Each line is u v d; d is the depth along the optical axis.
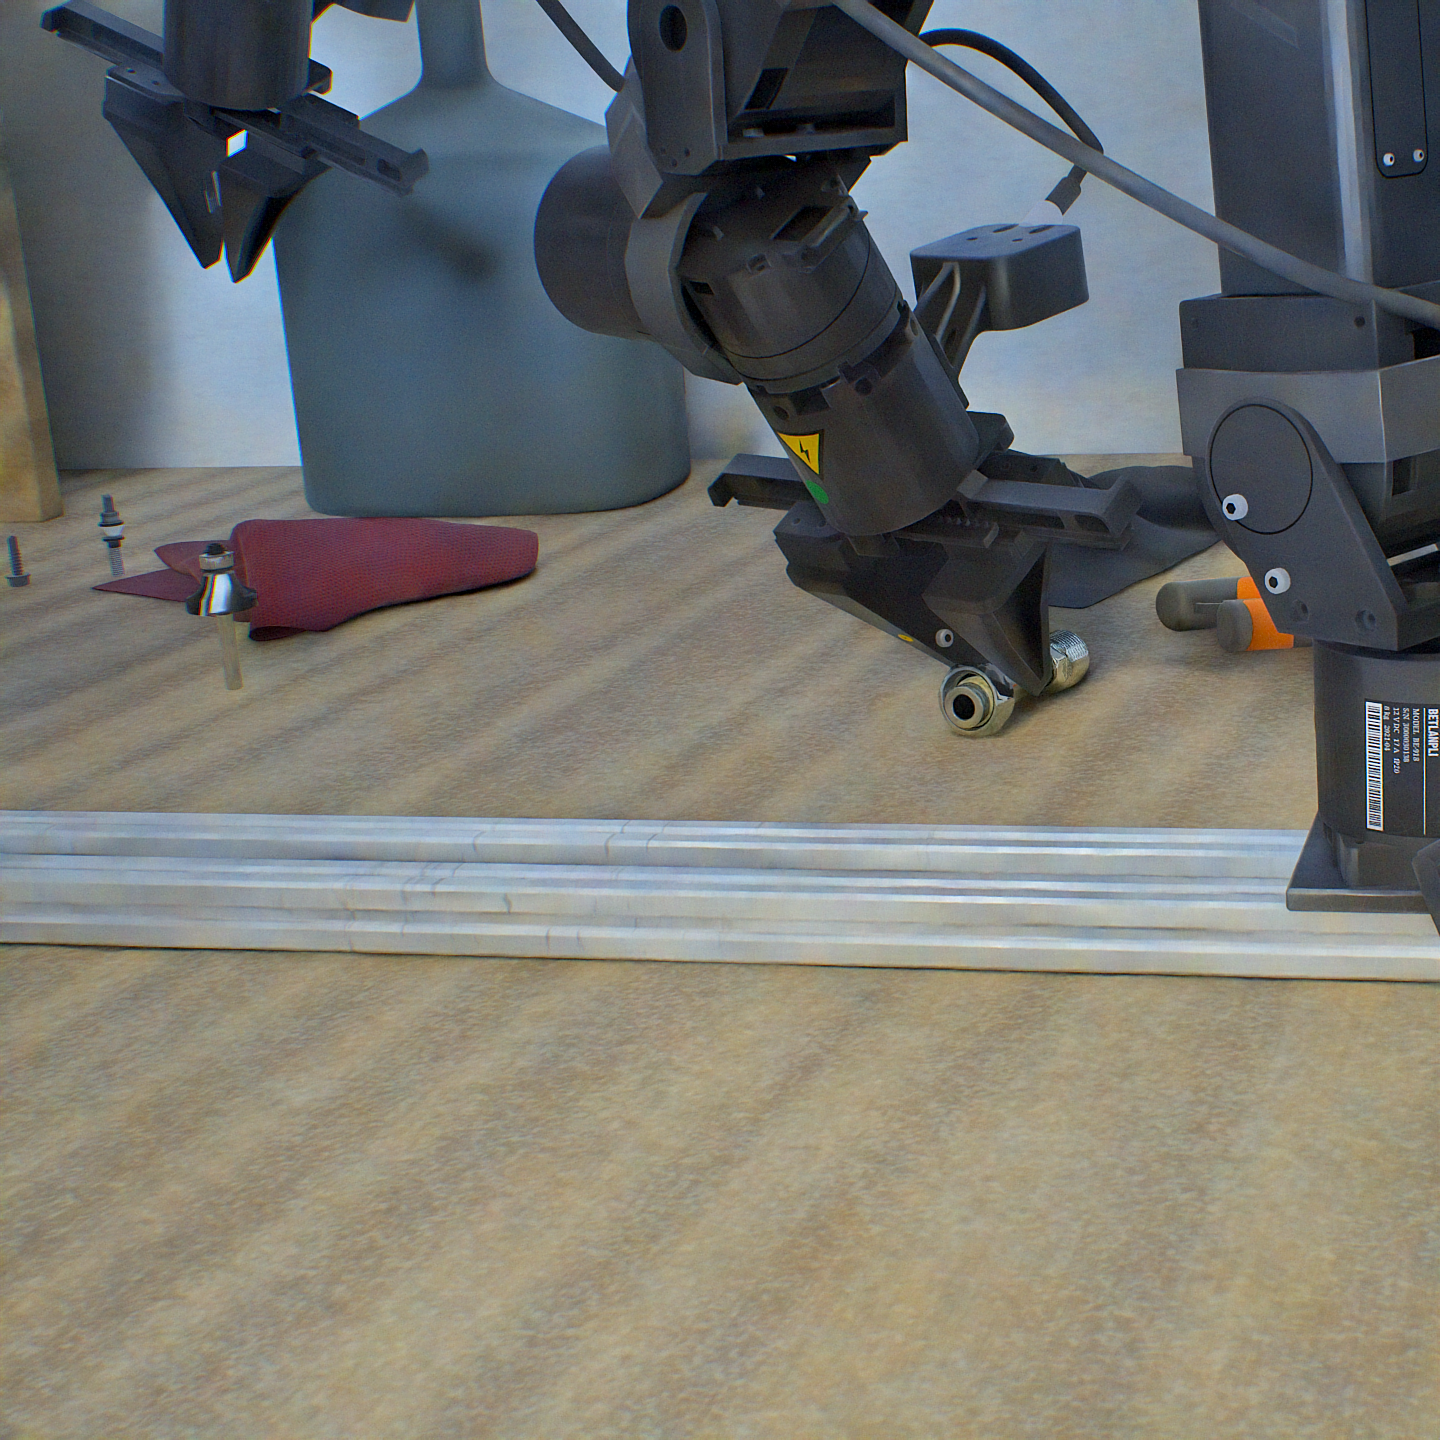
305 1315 0.492
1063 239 0.836
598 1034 0.623
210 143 1.075
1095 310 1.385
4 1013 0.657
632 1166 0.549
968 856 0.684
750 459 0.869
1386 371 0.586
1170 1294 0.483
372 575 1.083
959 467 0.800
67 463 1.541
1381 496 0.594
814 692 0.931
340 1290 0.501
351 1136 0.572
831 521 0.810
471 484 1.299
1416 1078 0.573
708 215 0.769
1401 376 0.590
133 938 0.698
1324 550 0.597
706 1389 0.458
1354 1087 0.570
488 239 1.265
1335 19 0.581
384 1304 0.495
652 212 0.751
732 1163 0.548
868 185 1.394
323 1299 0.498
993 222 1.384
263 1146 0.569
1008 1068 0.590
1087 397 1.398
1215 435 0.612
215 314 1.495
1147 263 1.372
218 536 1.295
